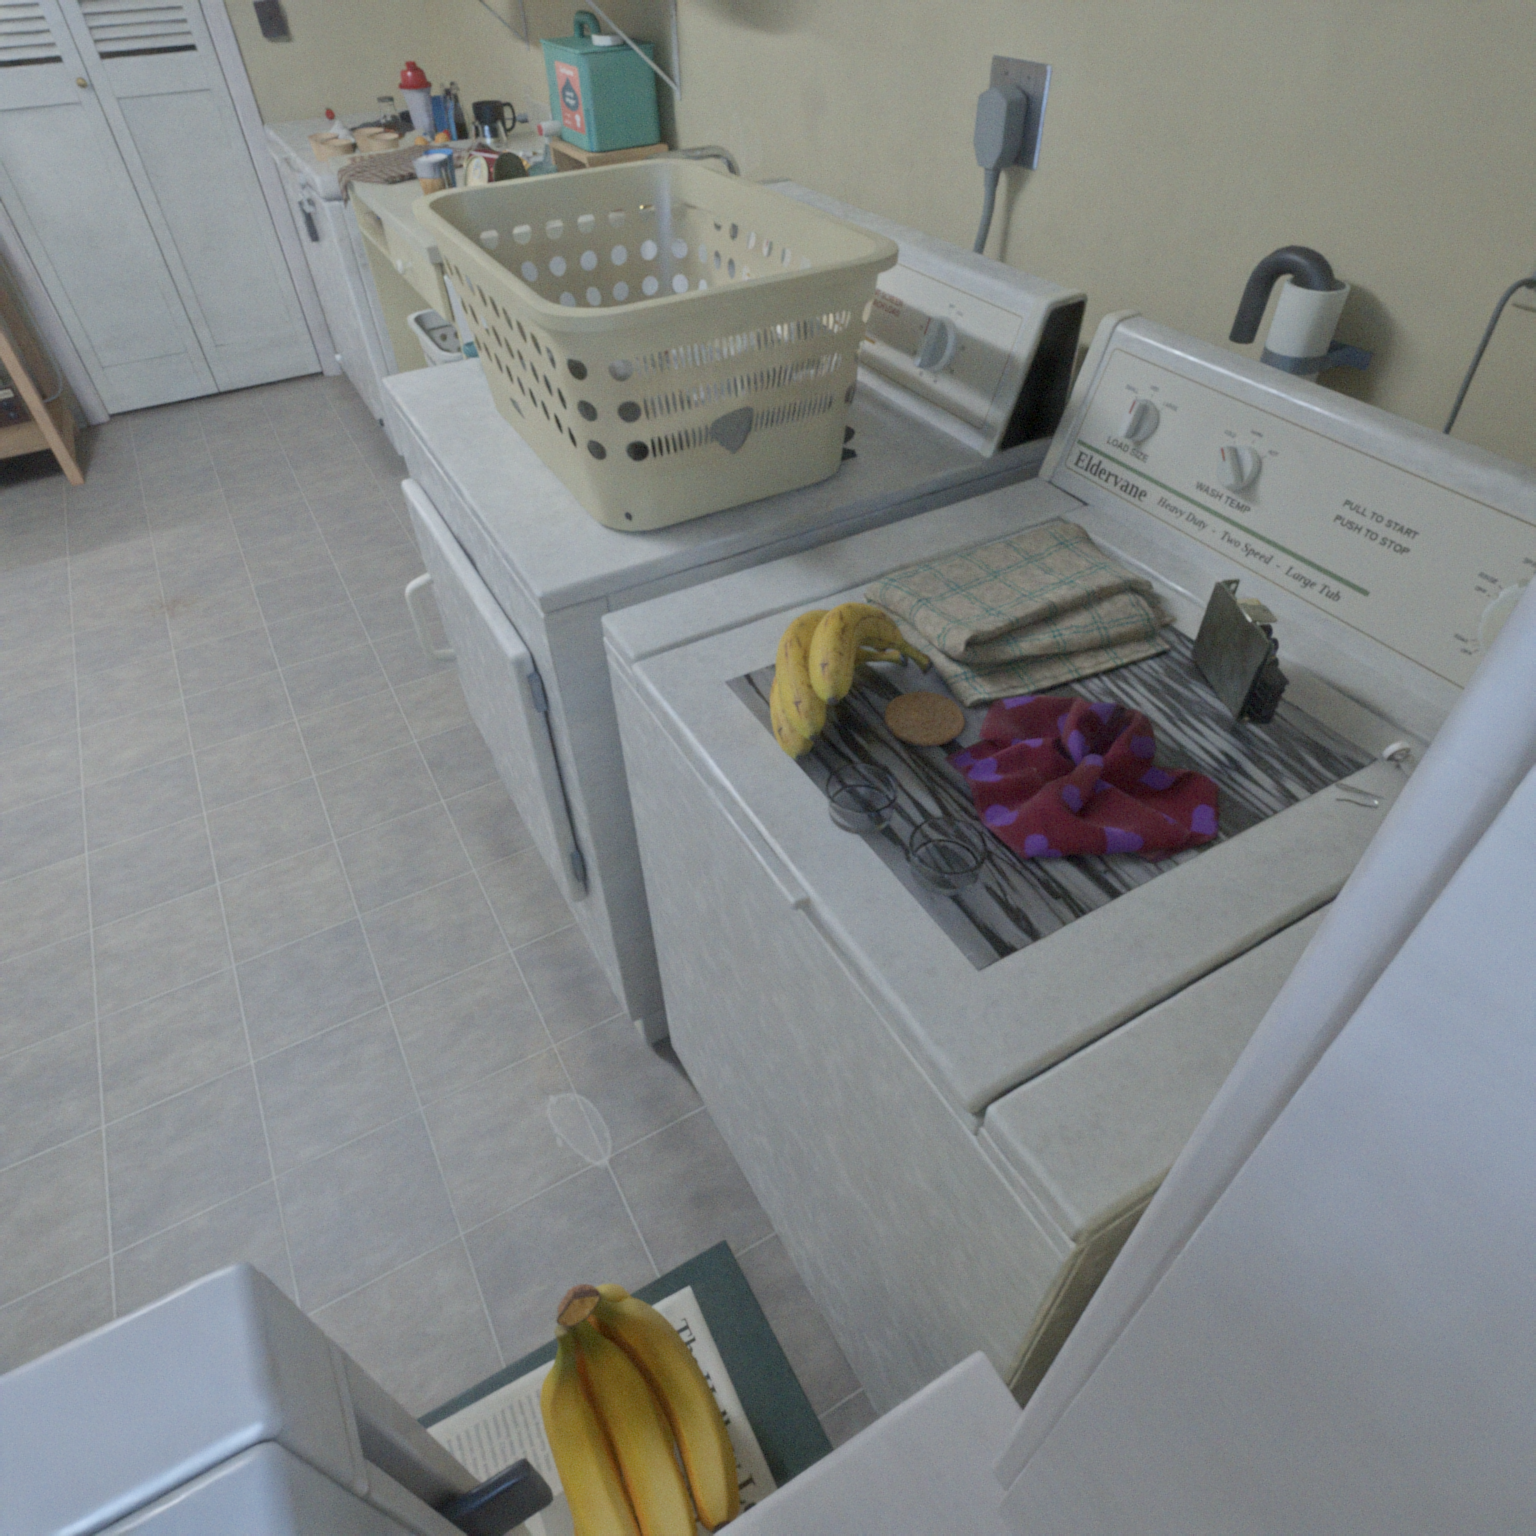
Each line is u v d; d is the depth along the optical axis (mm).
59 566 2825
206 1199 1459
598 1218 1425
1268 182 1031
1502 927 117
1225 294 1119
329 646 2500
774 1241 1396
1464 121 861
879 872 702
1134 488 1039
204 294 3519
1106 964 639
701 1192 1450
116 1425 163
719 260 1978
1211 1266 196
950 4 1320
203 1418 163
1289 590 914
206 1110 1565
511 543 1057
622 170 1278
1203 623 852
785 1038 903
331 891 1896
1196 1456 230
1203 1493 234
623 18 2128
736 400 1000
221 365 3669
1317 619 896
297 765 2168
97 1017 1698
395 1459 245
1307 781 759
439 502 1346
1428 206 909
